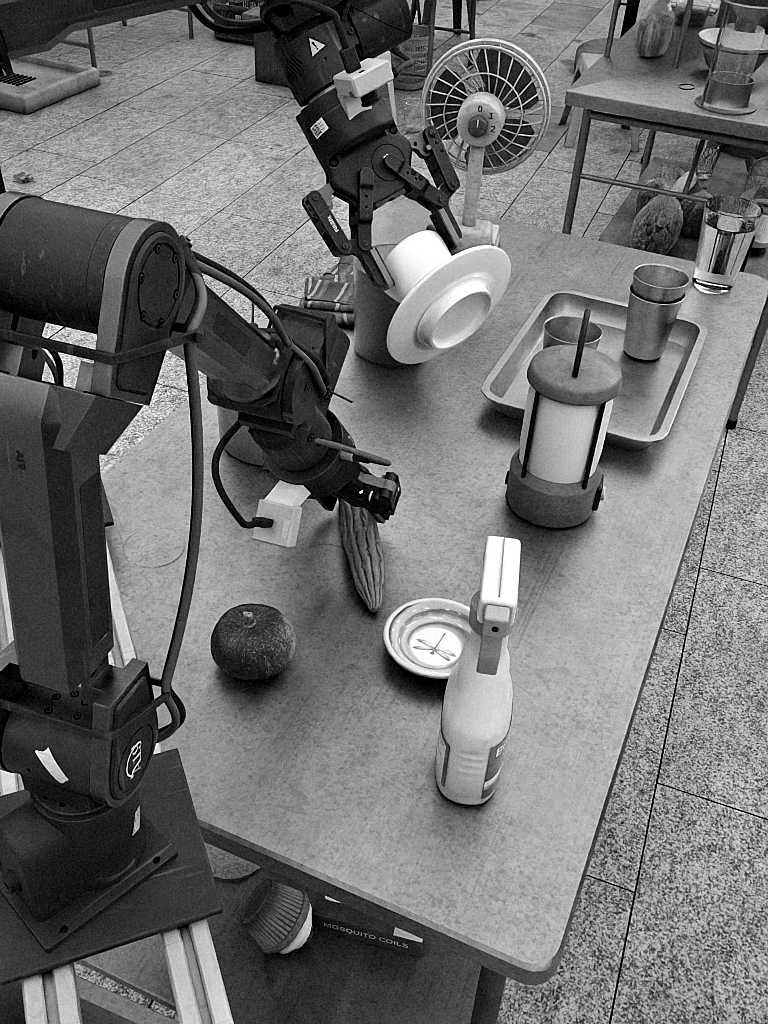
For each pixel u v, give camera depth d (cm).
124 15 76.2
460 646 89.8
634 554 102.3
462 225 147.7
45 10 73.3
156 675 86.4
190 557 57.5
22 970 62.8
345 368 127.4
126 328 47.3
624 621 94.7
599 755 82.4
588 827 77.1
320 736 82.3
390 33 86.3
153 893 67.1
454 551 101.1
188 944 65.7
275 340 73.0
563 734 83.9
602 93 223.6
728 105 216.5
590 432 97.9
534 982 69.6
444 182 90.9
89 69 441.3
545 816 77.6
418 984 113.5
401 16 85.8
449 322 90.8
